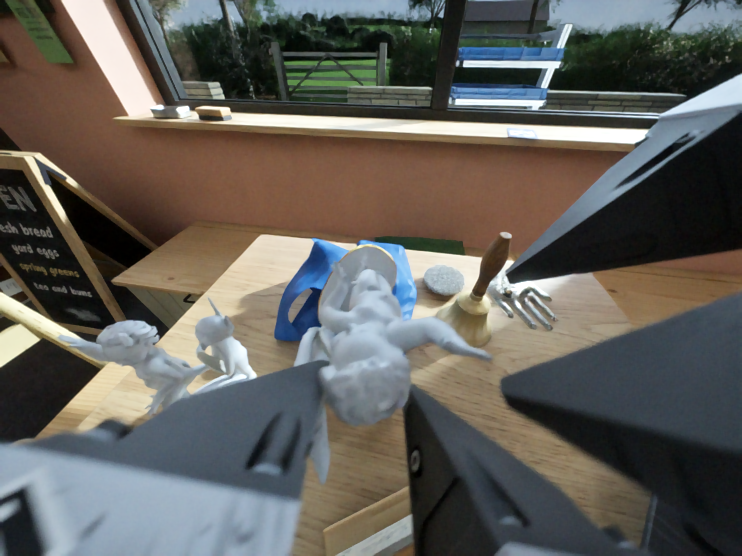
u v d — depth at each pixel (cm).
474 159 77.9
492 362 31.2
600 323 36.0
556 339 33.8
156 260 92.0
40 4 67.9
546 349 32.6
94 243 116.0
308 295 39.7
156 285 81.9
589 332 34.8
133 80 87.0
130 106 87.1
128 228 98.1
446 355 31.8
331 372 7.3
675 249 7.0
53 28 72.8
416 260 47.0
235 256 94.3
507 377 5.3
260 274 43.5
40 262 91.2
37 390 98.8
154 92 94.4
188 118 85.0
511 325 35.6
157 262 91.1
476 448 6.8
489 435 25.1
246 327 34.9
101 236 108.7
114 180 108.6
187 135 88.6
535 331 34.8
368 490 21.8
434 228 97.7
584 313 37.4
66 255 87.0
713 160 6.0
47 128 96.3
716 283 85.1
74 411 52.5
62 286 96.0
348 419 7.5
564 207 83.4
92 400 54.2
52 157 105.7
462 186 84.4
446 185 85.1
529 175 78.4
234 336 33.7
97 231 105.3
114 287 143.5
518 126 79.5
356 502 21.2
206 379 29.2
